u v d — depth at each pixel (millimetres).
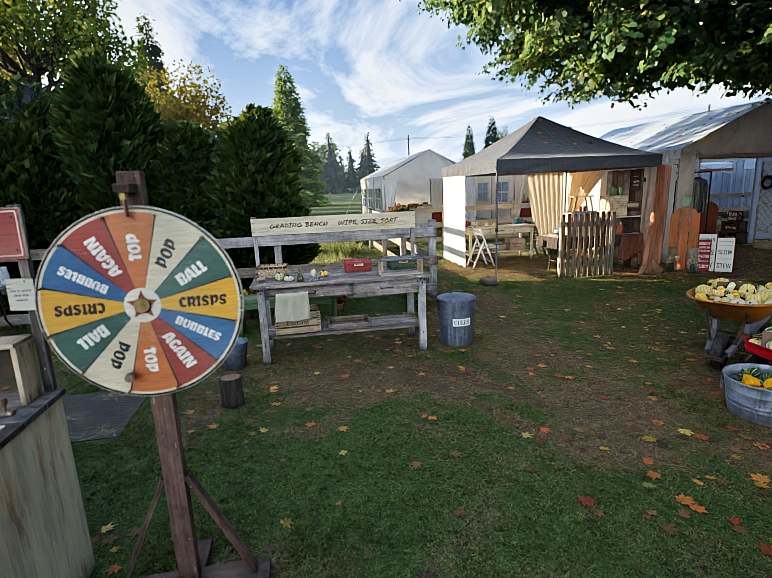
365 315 5297
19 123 6990
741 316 4098
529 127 9025
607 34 6024
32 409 1850
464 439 3203
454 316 5001
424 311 4936
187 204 7509
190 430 3508
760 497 2516
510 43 8472
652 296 6836
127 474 2950
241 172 7404
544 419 3427
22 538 1712
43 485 1869
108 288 1719
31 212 6739
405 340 5362
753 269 8458
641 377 4089
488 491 2660
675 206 9002
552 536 2302
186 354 1815
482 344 5111
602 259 8387
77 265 1686
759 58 5683
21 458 1743
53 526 1915
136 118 7197
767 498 2504
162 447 1924
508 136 9673
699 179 9334
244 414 3724
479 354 4811
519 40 7778
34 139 6881
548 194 11222
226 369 4704
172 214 1704
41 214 6963
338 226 5187
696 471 2766
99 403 4031
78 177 7068
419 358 4785
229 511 2581
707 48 6026
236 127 7582
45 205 7022
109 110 6979
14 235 1857
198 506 2636
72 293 1702
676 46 6239
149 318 1765
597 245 8315
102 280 1710
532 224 10604
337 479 2825
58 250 1665
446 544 2284
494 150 9417
